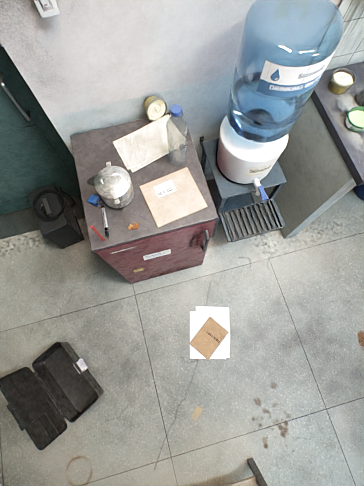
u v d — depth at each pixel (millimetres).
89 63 924
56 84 963
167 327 1720
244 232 1439
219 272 1815
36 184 1742
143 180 1079
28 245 1898
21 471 1513
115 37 869
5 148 1404
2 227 1941
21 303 1782
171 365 1655
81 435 1558
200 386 1618
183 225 1020
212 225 1097
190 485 1479
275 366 1641
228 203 1778
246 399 1593
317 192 1368
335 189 1232
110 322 1736
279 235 1881
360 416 1556
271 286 1781
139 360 1667
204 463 1506
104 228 1023
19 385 1440
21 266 1855
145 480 1489
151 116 1133
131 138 1134
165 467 1505
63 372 1653
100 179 932
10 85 1108
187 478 1488
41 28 792
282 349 1668
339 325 1702
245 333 1700
